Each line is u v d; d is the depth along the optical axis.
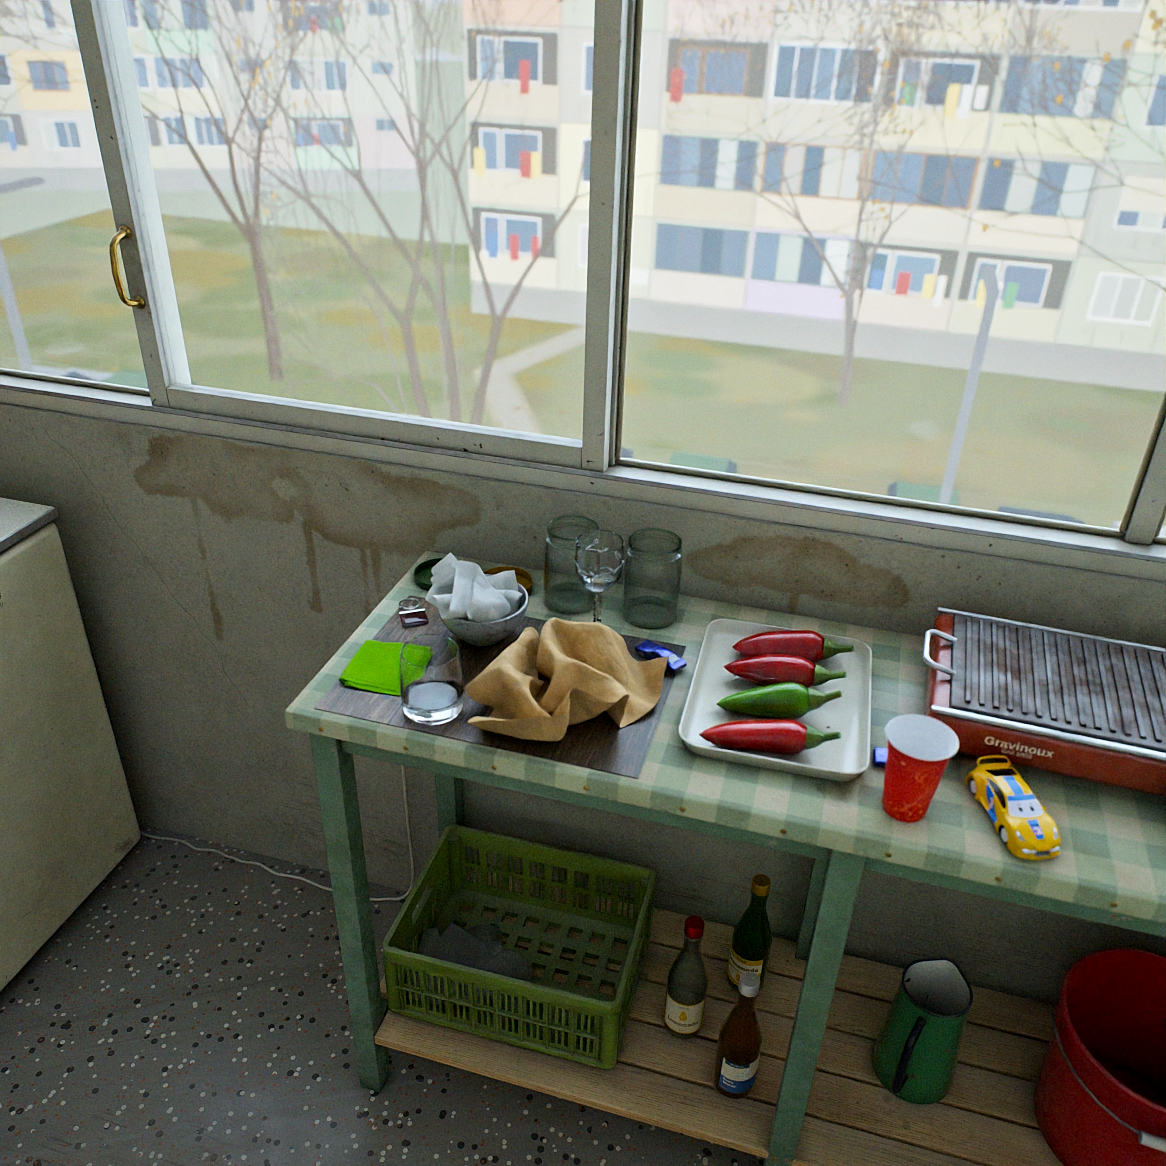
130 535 1.892
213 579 1.889
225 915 2.114
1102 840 1.172
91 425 1.788
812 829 1.181
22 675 1.809
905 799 1.166
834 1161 1.553
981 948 1.810
